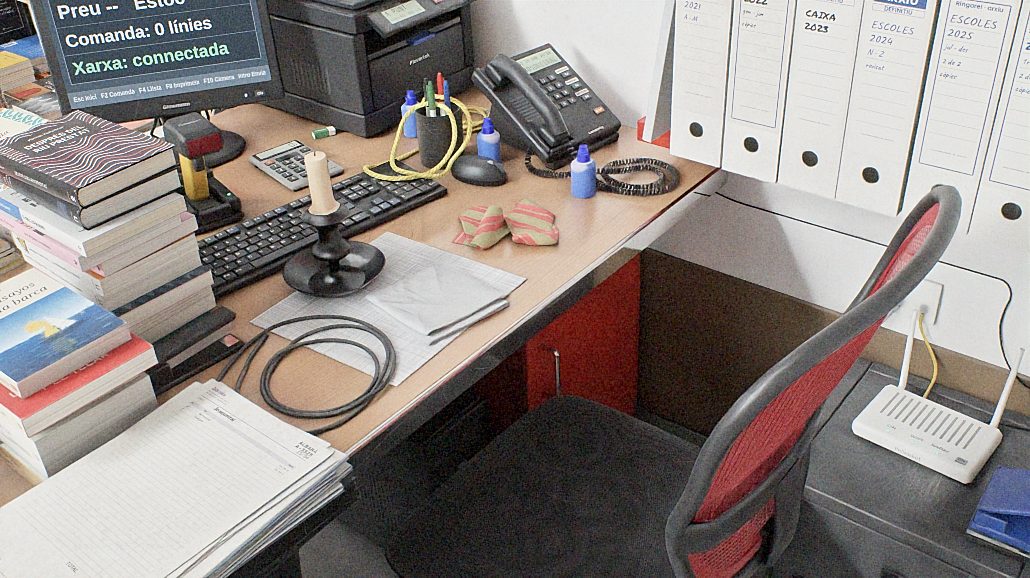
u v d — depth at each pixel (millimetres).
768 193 1768
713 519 1110
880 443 1551
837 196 1369
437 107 1748
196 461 1040
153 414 1109
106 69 1691
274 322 1360
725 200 1834
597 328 1907
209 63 1733
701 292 1956
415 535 1416
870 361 1746
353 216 1562
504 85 1741
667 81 1504
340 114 1855
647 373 2159
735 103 1401
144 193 1224
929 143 1255
